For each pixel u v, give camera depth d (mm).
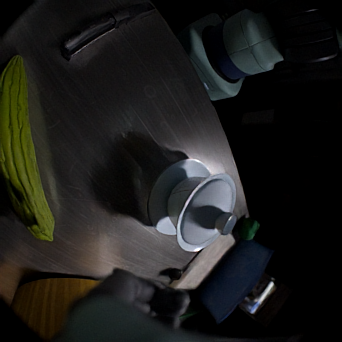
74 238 121
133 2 93
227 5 983
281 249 3138
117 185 144
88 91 106
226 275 336
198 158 207
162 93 152
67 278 108
